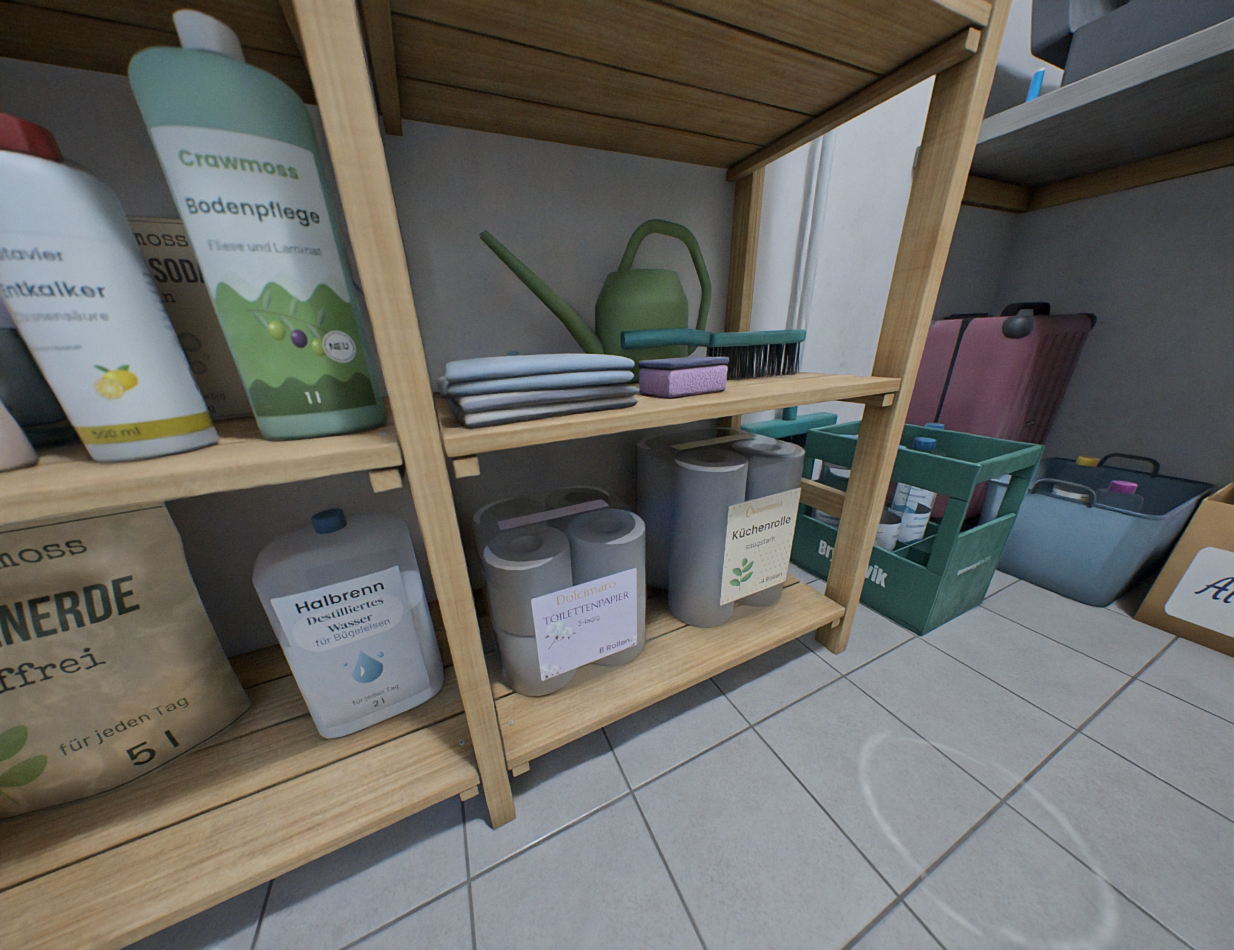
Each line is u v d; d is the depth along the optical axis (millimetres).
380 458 275
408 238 530
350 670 434
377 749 442
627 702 485
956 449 759
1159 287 886
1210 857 399
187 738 443
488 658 563
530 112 474
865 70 429
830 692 600
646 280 536
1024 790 464
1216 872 388
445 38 354
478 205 550
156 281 368
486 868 417
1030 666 629
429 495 295
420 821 461
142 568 398
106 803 401
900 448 672
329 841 362
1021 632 698
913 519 787
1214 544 624
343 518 427
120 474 233
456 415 347
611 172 608
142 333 252
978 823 435
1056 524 767
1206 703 556
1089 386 1006
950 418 939
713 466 516
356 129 215
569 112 478
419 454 283
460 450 296
